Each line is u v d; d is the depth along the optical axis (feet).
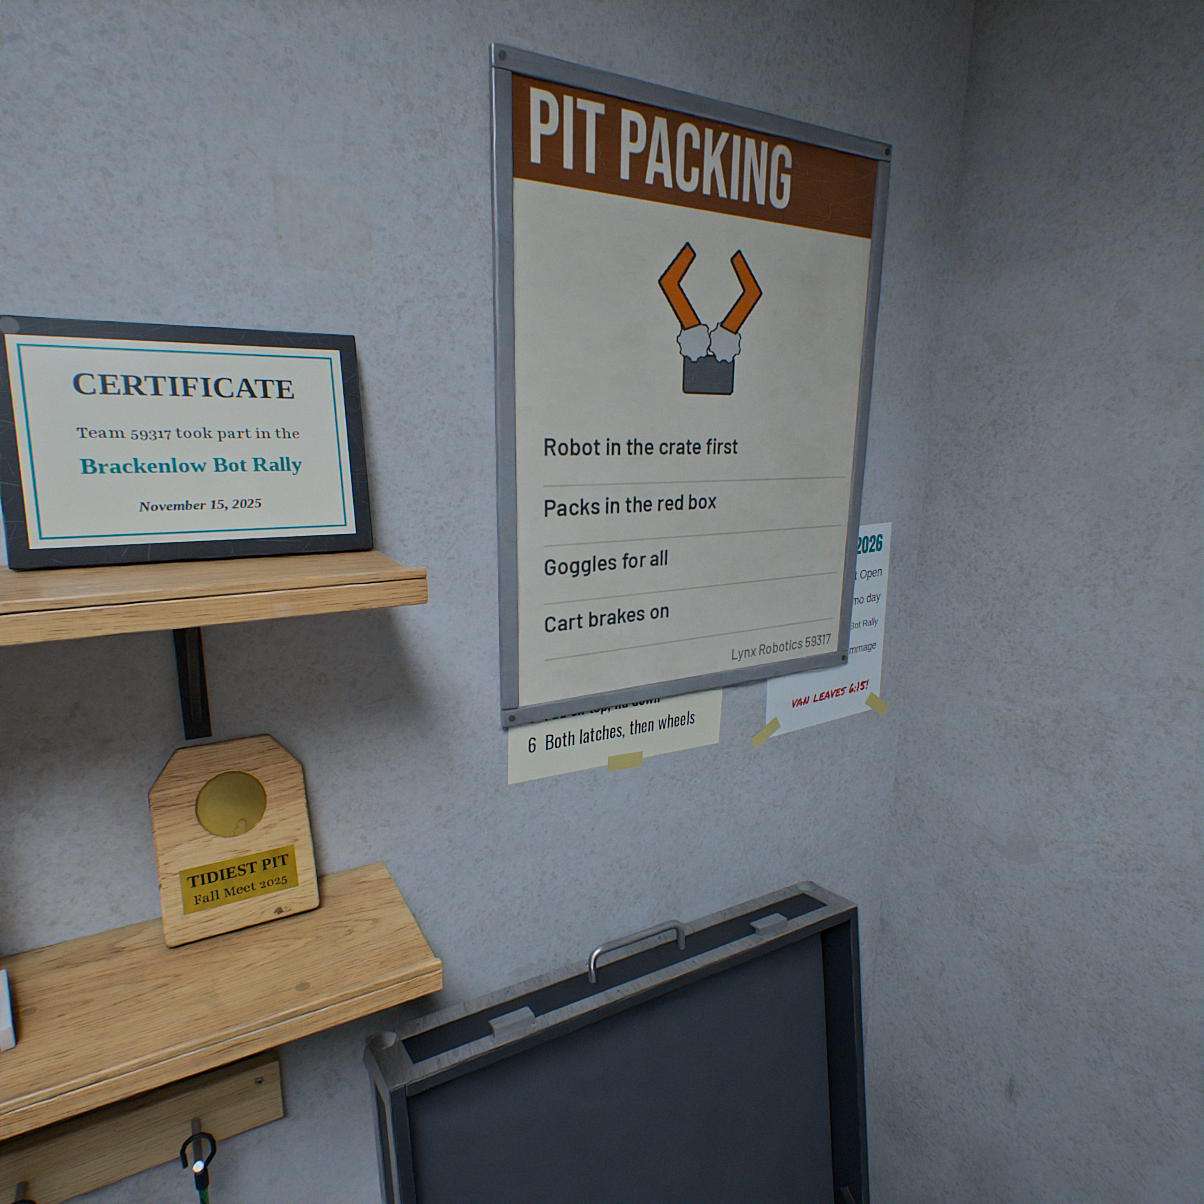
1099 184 2.979
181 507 2.130
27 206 1.966
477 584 2.762
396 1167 2.424
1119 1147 3.289
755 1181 3.350
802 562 3.468
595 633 3.017
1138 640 3.023
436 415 2.571
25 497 1.977
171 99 2.064
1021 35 3.173
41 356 1.984
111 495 2.058
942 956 3.975
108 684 2.268
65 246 2.019
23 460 1.974
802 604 3.520
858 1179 3.452
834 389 3.355
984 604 3.573
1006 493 3.427
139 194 2.071
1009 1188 3.773
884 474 3.636
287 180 2.230
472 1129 2.711
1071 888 3.354
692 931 3.222
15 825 2.226
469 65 2.403
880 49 3.138
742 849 3.682
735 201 2.931
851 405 3.421
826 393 3.338
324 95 2.232
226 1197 2.770
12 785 2.203
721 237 2.933
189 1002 2.093
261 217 2.217
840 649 3.678
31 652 2.161
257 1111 2.680
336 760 2.643
